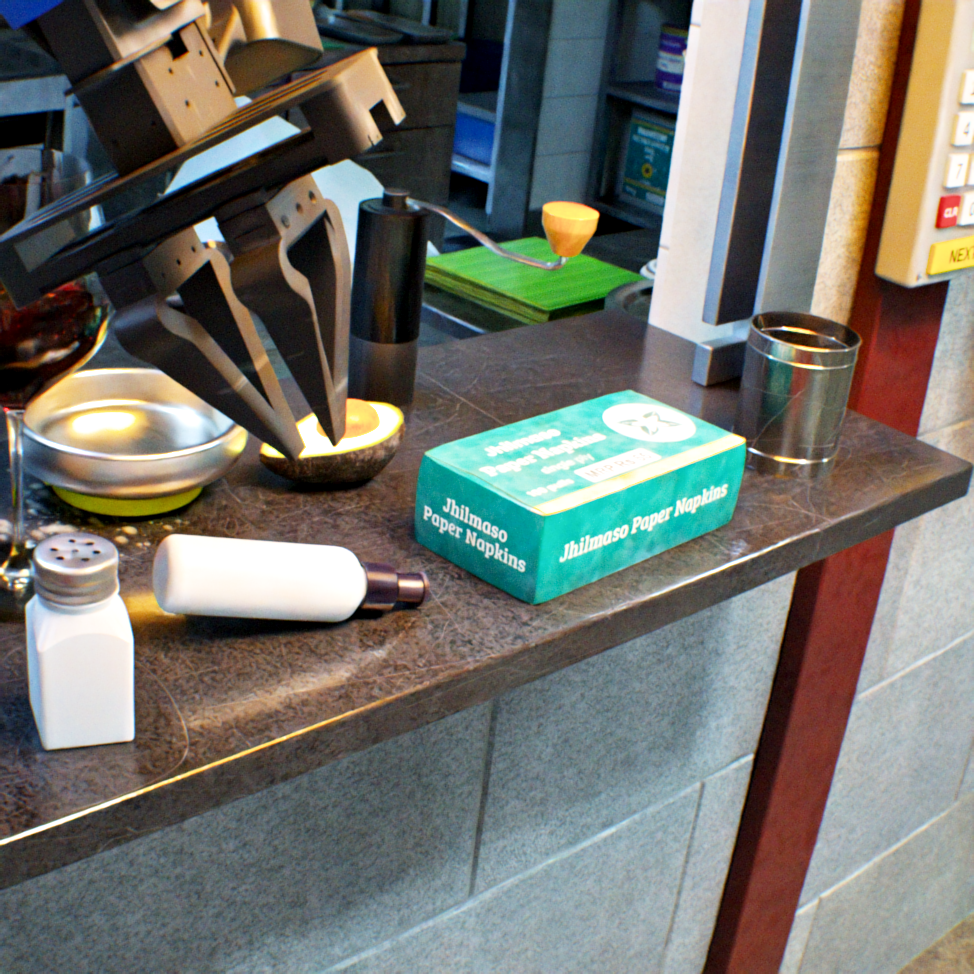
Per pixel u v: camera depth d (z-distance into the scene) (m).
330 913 1.172
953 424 1.588
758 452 1.117
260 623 0.859
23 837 0.668
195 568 0.804
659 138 5.220
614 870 1.444
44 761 0.719
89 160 3.230
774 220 1.178
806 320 1.148
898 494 1.114
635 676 1.336
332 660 0.833
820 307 1.320
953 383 1.546
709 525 1.020
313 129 0.470
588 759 1.336
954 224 1.277
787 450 1.108
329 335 0.528
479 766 1.231
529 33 5.047
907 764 1.841
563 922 1.418
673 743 1.425
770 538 1.025
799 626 1.471
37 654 0.707
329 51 3.554
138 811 0.710
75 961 1.001
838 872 1.825
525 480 0.924
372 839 1.173
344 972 1.214
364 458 1.003
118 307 0.516
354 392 1.155
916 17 1.233
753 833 1.570
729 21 1.266
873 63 1.243
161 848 1.019
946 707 1.859
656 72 5.234
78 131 3.183
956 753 1.946
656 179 5.271
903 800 1.879
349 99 0.465
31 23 0.497
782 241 1.193
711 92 1.298
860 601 1.511
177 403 1.037
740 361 1.287
